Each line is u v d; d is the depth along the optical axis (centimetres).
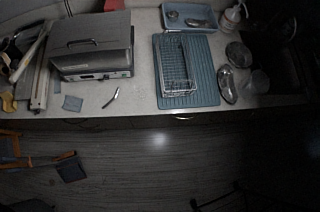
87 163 152.2
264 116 149.6
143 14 87.9
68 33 53.7
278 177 158.0
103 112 73.9
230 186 154.4
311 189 153.5
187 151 161.3
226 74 82.0
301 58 91.6
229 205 149.1
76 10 83.0
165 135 163.8
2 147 122.8
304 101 82.9
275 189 154.2
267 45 99.5
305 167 161.9
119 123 116.1
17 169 69.8
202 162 159.5
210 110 77.1
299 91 84.0
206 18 90.2
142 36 84.2
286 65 96.6
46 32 71.0
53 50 52.2
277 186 155.2
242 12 90.9
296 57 91.0
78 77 71.1
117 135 160.9
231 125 170.1
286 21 90.5
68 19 55.7
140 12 88.2
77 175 147.9
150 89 77.6
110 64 64.3
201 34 86.0
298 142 170.1
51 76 76.2
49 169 146.6
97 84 76.7
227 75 81.8
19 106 71.2
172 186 152.3
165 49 80.5
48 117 71.4
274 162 162.4
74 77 70.5
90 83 76.6
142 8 89.1
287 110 125.1
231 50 85.9
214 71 81.0
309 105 110.7
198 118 116.5
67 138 156.4
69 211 137.4
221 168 158.8
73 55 54.0
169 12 84.4
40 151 150.2
